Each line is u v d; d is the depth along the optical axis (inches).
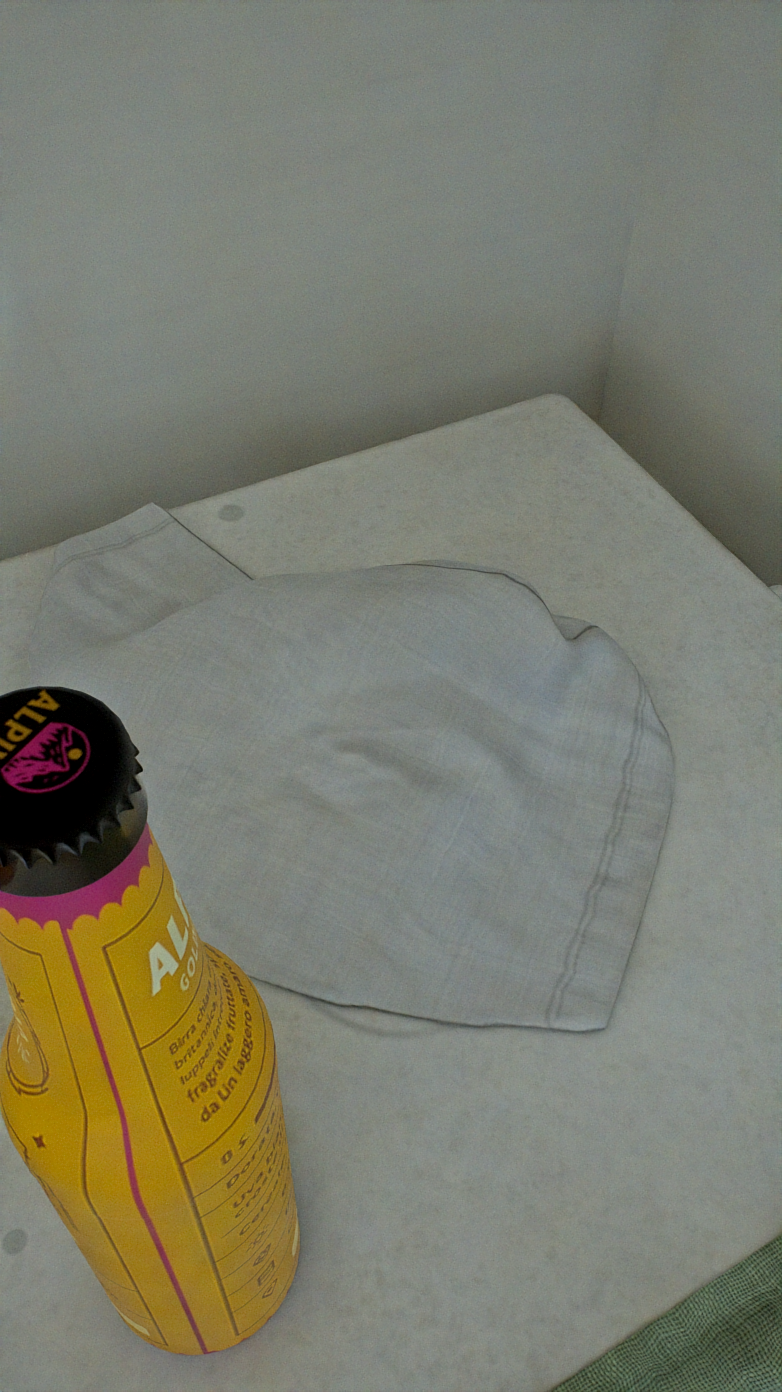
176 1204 8.79
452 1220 13.28
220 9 19.71
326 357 25.65
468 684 17.43
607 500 21.76
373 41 21.32
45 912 6.59
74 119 19.81
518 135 24.10
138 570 20.11
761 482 26.30
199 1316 11.08
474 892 15.81
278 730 16.83
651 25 23.80
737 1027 14.88
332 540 20.91
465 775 16.42
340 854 15.55
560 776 17.25
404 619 17.22
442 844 15.86
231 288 23.40
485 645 17.16
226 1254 10.14
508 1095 14.25
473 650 17.22
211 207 22.03
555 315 27.97
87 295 22.06
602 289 28.11
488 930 15.60
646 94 24.88
